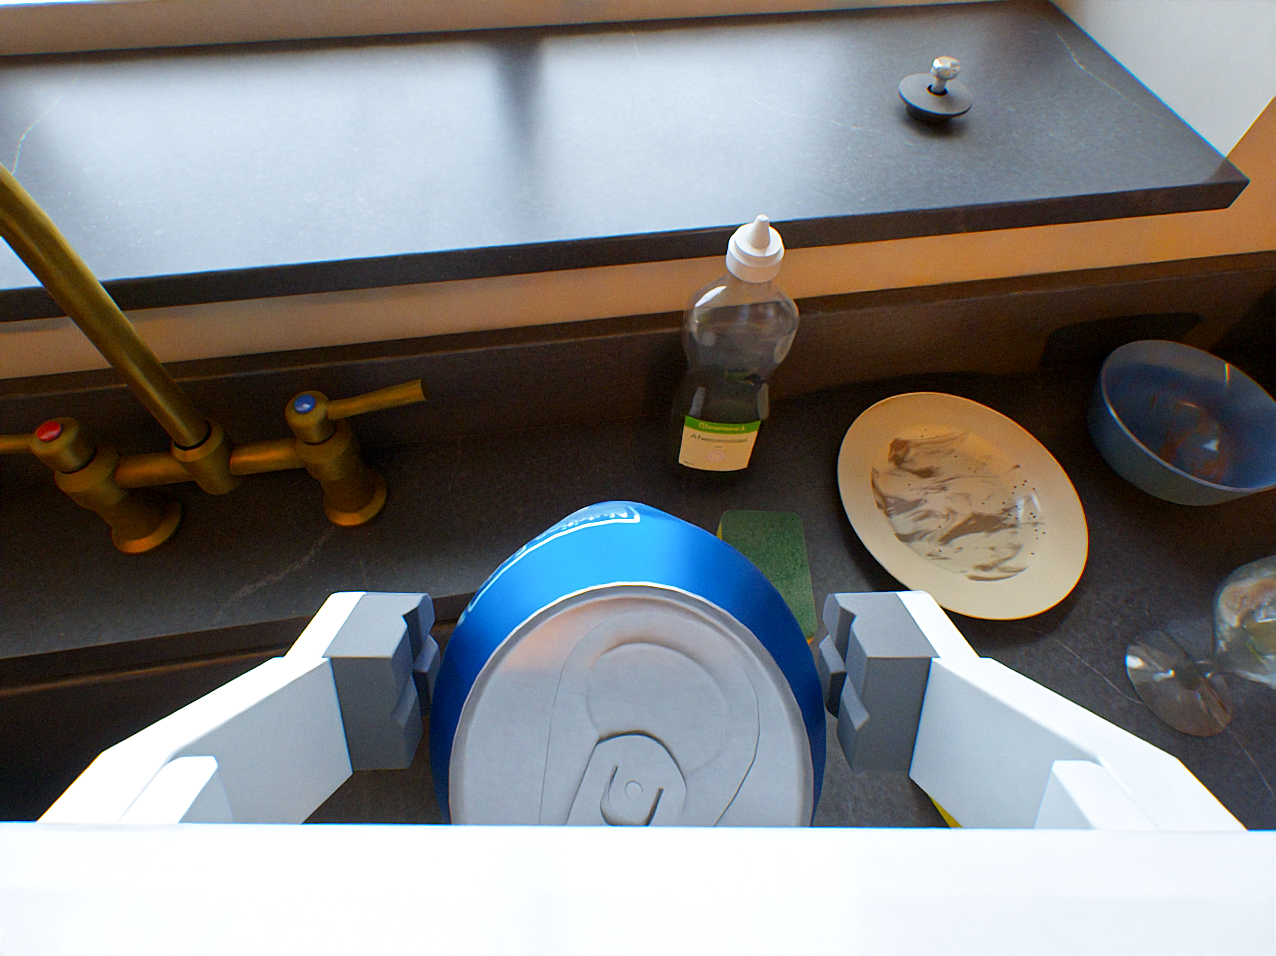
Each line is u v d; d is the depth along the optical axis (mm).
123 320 368
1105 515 539
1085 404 603
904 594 93
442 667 95
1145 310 578
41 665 477
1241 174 470
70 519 521
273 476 546
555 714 83
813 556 514
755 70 540
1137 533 530
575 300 495
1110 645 478
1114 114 512
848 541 522
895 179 460
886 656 81
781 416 590
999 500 539
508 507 534
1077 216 466
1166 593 502
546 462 558
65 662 479
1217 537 529
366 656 82
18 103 495
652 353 524
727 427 485
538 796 83
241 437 527
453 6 558
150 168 452
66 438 425
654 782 82
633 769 82
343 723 86
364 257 406
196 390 480
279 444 469
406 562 505
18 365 463
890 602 91
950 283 542
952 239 505
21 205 303
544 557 93
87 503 455
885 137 489
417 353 488
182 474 463
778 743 83
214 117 489
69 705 521
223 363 479
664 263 480
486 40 561
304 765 81
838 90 525
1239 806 421
